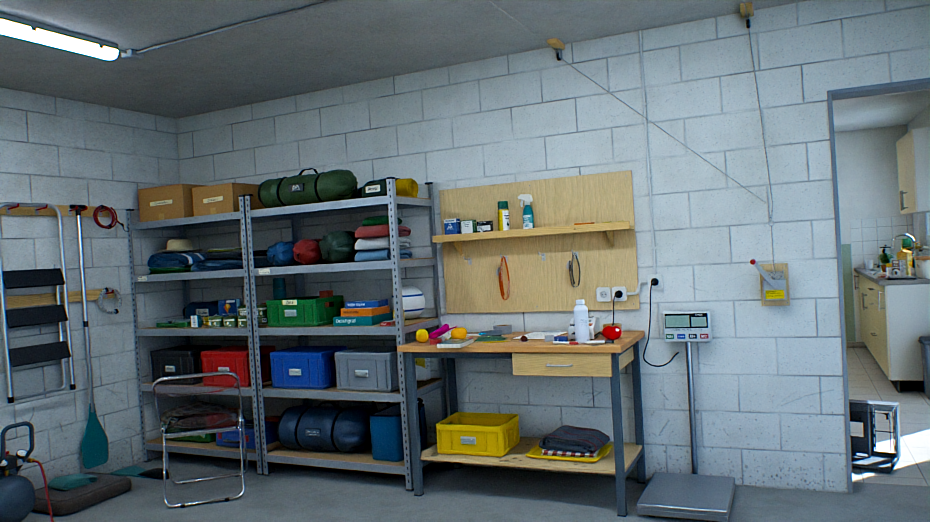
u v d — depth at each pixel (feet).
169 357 15.812
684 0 11.166
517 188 13.699
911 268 19.289
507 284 13.860
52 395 14.196
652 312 12.751
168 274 15.515
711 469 12.404
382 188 13.360
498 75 13.851
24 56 11.757
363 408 14.468
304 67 13.715
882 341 19.263
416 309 14.074
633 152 12.792
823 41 11.404
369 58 13.394
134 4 9.850
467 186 14.221
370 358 13.475
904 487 11.513
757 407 12.045
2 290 13.063
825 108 11.432
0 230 13.403
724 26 12.047
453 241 13.961
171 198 15.672
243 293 16.818
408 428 13.067
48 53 11.703
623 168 12.880
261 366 15.260
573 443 12.051
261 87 15.034
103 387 15.289
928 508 10.567
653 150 12.639
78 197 14.977
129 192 16.180
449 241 13.906
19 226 13.754
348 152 15.403
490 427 12.487
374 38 12.187
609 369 11.134
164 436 12.991
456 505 12.178
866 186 25.166
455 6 10.851
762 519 10.670
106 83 13.835
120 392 15.676
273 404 16.553
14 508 11.306
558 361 11.487
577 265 13.246
